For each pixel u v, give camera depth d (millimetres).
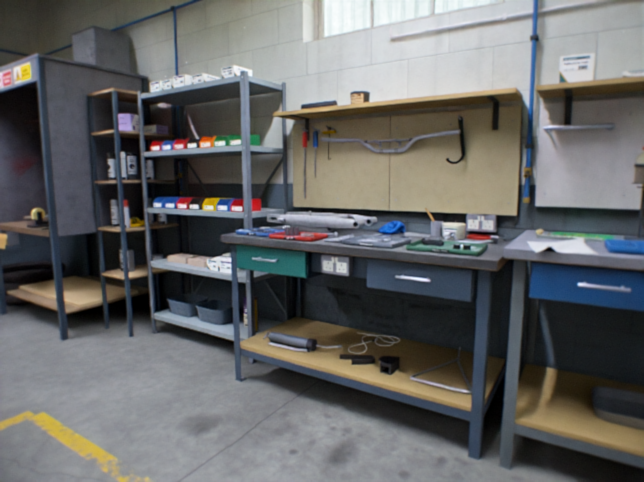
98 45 3289
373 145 2436
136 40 3500
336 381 2063
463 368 2081
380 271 1836
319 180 2661
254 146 2528
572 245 1552
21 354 2769
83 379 2429
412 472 1653
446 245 1897
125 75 3295
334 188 2610
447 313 2360
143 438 1873
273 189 2910
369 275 1867
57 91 2879
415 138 2253
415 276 1752
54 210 2909
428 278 1711
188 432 1923
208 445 1828
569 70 1758
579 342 2021
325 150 2611
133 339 3055
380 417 2048
